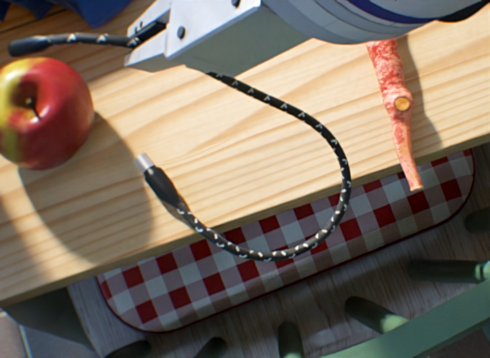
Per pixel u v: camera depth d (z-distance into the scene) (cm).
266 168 82.5
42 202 82.0
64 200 82.1
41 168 79.8
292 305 110.8
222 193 82.2
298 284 111.2
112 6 83.1
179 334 110.3
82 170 82.5
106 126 83.1
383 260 111.7
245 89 74.0
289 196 82.2
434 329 69.4
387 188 108.8
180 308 107.1
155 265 107.5
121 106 83.4
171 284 107.1
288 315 110.6
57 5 84.8
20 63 78.5
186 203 82.0
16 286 80.9
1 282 80.9
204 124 83.1
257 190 82.2
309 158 82.7
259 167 82.5
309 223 108.2
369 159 82.7
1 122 77.0
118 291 107.5
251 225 108.3
